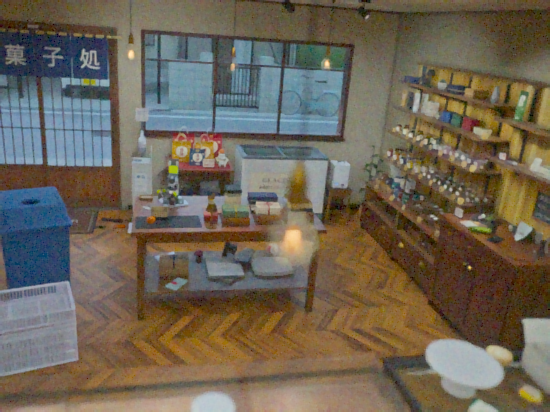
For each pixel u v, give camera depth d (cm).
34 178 590.9
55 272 396.0
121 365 341.6
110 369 337.0
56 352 335.9
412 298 457.7
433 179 481.6
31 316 318.4
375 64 617.2
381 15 598.7
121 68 560.7
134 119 581.9
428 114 511.8
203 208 415.9
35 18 527.5
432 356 166.5
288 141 627.9
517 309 346.7
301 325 403.2
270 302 433.2
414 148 567.7
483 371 160.9
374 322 415.1
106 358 347.4
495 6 386.3
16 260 377.3
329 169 651.7
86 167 594.0
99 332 375.1
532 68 391.5
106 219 578.4
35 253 382.9
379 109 637.9
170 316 401.9
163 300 423.9
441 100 513.3
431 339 397.7
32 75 539.1
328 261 518.2
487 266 364.6
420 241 491.7
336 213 655.8
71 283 439.4
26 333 322.1
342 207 672.9
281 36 583.7
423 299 457.4
